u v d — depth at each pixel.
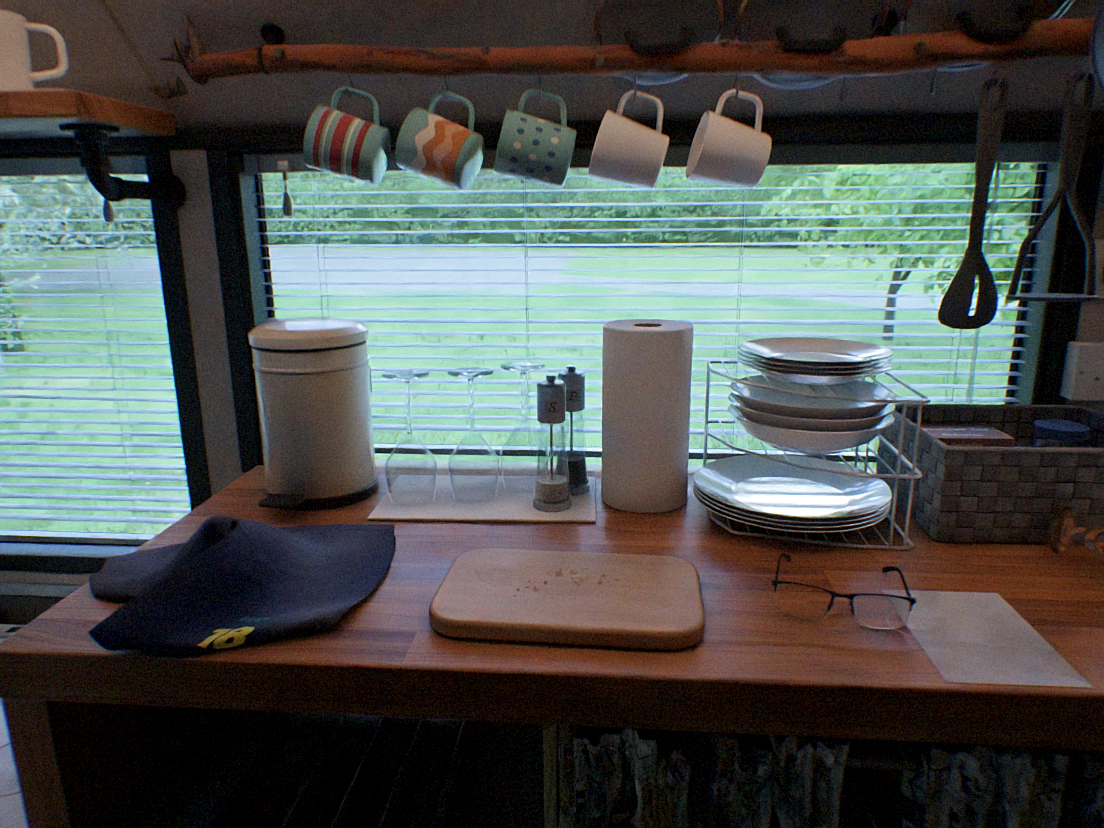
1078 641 0.761
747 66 0.956
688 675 0.710
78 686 0.764
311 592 0.867
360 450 1.140
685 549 0.978
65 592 1.423
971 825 0.723
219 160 1.208
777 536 1.004
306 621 0.777
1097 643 0.757
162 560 0.953
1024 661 0.726
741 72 0.964
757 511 0.972
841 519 0.979
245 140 1.187
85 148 1.040
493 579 0.855
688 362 1.072
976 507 0.977
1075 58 1.015
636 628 0.751
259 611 0.820
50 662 0.759
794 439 0.991
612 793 0.758
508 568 0.882
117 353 1.349
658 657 0.739
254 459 1.327
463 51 0.978
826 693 0.697
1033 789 0.706
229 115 1.175
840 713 0.700
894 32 0.993
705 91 1.092
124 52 1.078
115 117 1.021
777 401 1.136
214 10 1.011
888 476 0.948
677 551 0.972
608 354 1.076
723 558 0.951
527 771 1.047
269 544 0.880
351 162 1.004
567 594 0.820
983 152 0.965
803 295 1.211
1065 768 0.697
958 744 0.867
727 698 0.706
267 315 1.325
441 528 1.051
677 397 1.067
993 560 0.940
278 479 1.116
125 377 1.342
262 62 1.003
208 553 0.799
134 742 0.917
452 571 0.875
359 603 0.848
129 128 1.066
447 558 0.958
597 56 0.960
